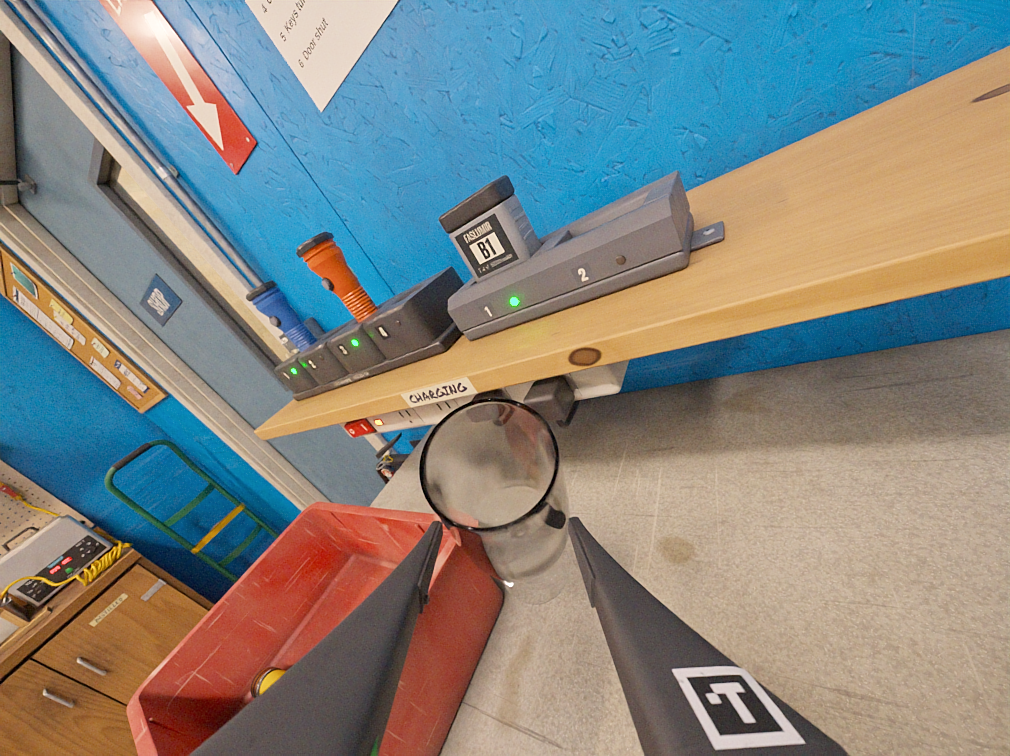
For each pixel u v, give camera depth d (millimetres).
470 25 385
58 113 855
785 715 75
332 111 503
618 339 212
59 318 1502
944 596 238
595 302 268
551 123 410
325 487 1711
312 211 626
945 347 376
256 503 2146
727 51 323
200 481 2073
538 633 353
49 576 1431
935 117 228
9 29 626
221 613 467
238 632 475
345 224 615
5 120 924
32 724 1170
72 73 617
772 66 318
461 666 339
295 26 453
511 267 302
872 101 307
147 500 1894
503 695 324
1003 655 207
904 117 254
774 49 312
